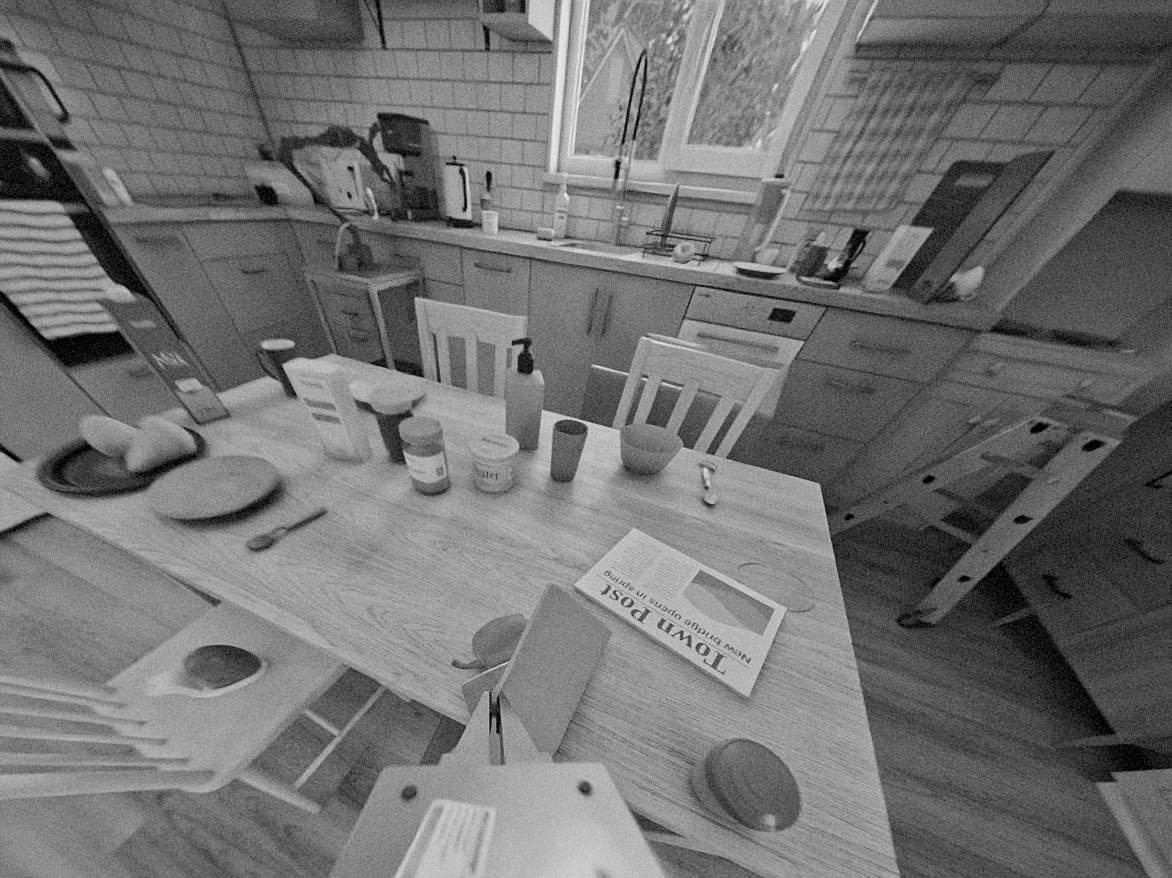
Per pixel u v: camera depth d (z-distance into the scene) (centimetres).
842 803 31.8
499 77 153.1
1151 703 97.7
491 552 49.7
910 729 116.2
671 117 148.4
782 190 132.9
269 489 51.8
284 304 203.1
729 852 28.8
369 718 106.6
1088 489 131.4
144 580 134.0
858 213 140.7
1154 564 107.8
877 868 28.8
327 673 67.3
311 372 49.8
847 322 131.6
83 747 96.3
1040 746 115.5
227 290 177.4
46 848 82.3
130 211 139.7
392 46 159.4
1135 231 119.0
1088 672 111.8
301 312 213.1
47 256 124.6
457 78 158.4
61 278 129.0
